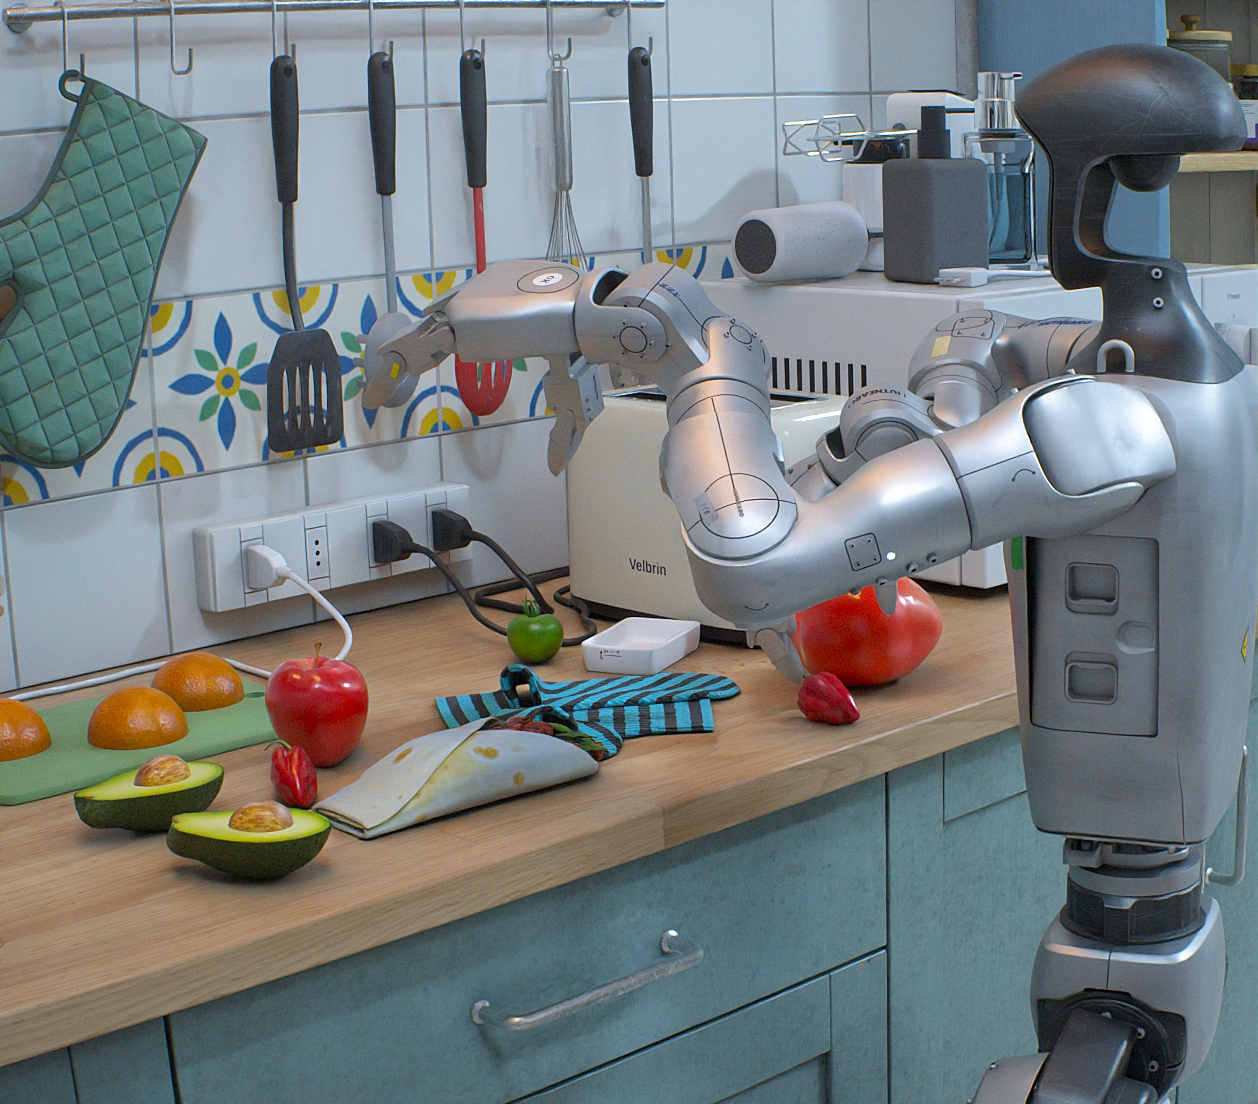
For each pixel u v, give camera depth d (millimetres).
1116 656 1269
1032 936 1750
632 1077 1432
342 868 1285
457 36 1936
